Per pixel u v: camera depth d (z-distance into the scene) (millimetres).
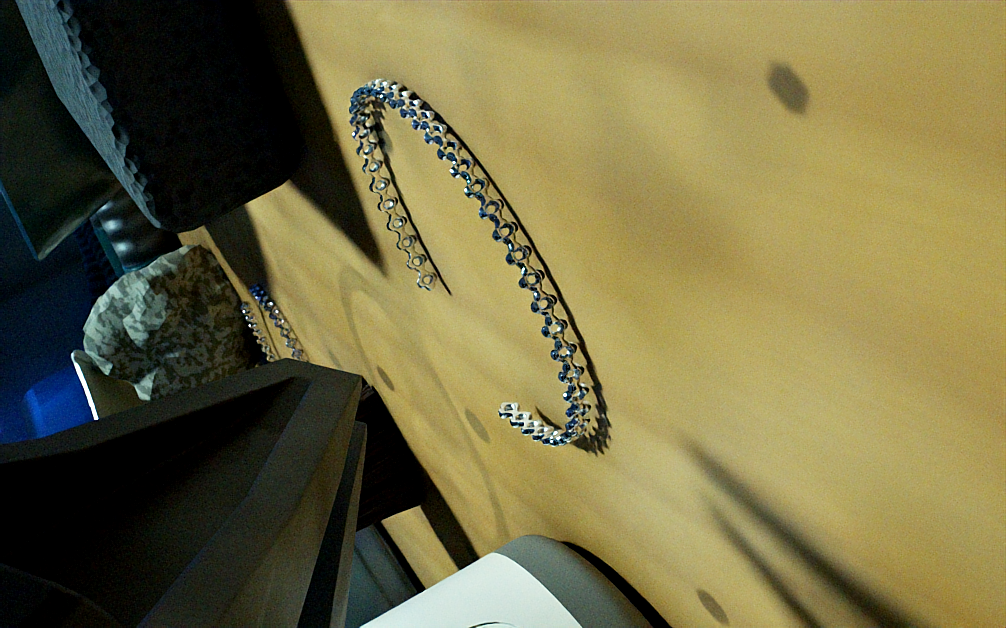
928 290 106
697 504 175
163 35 251
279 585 129
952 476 116
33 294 1908
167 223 267
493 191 187
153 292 476
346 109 234
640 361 169
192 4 251
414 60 190
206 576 116
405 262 249
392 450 334
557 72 149
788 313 129
